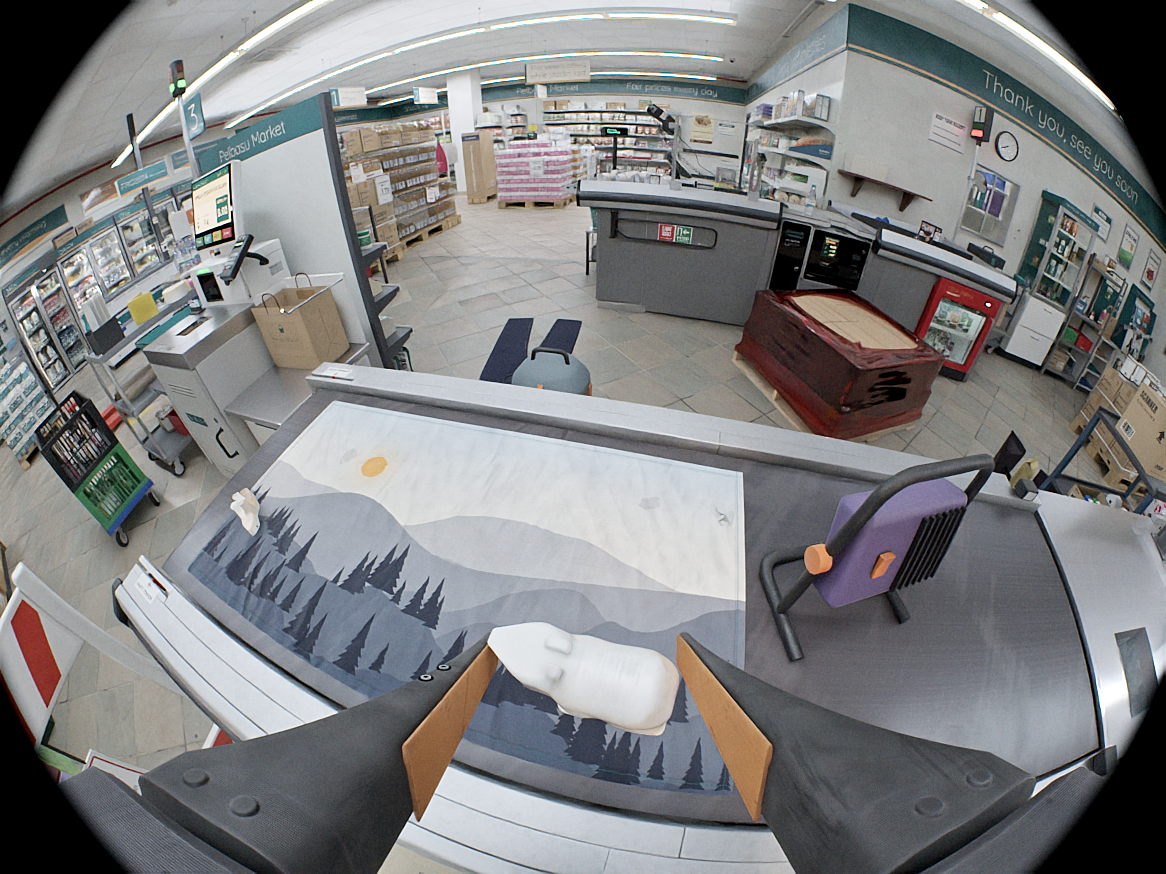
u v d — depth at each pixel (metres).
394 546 0.465
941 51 1.466
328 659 0.349
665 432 0.598
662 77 7.636
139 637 0.329
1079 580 0.330
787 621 0.374
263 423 1.081
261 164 1.050
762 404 2.077
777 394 2.039
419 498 0.524
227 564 0.420
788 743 0.057
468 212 6.227
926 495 0.284
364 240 1.399
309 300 1.089
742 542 0.469
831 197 2.829
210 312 1.179
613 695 0.112
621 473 0.559
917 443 1.837
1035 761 0.174
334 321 1.272
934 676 0.306
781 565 0.442
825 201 2.874
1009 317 2.462
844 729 0.055
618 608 0.412
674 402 2.086
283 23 1.630
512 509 0.513
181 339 1.012
